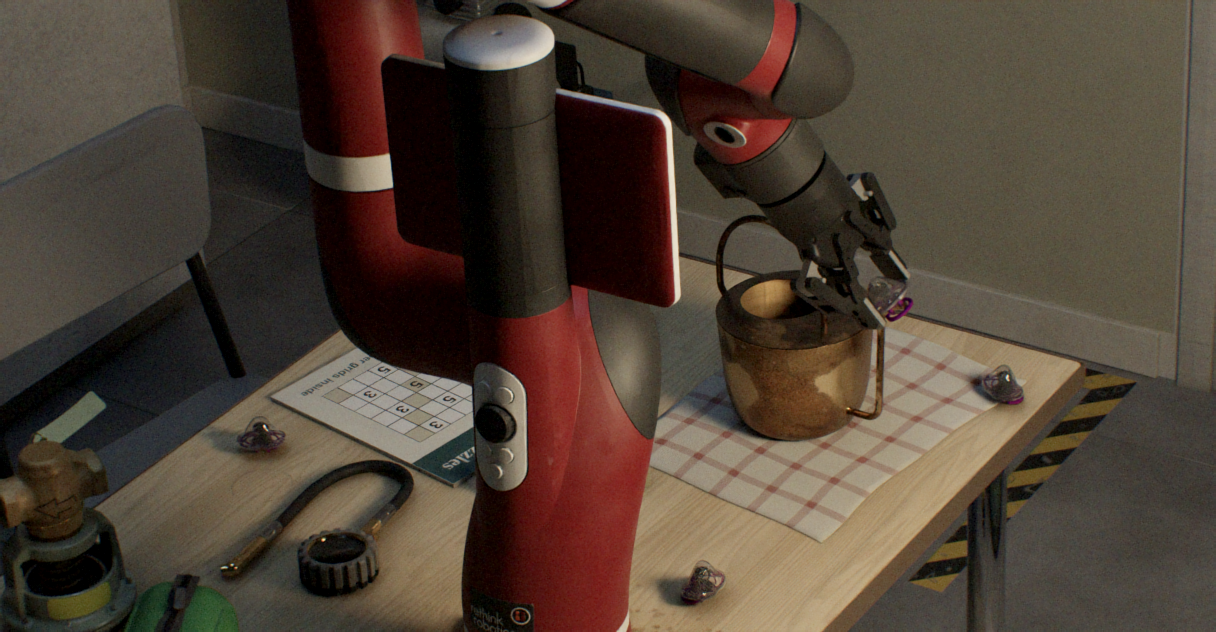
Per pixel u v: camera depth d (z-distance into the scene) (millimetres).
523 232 2223
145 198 3392
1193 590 3841
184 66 5177
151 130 3367
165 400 4413
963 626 3806
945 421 2852
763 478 2786
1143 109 4113
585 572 2356
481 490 2346
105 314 4411
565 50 4404
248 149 5127
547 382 2287
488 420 2300
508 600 2367
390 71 2283
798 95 2359
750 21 2294
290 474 2842
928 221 4417
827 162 2556
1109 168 4190
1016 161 4276
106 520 2631
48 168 3266
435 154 2293
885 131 4386
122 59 4306
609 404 2327
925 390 2904
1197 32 3992
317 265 4750
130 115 4351
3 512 2586
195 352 4532
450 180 2297
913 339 2988
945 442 2822
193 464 2868
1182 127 4091
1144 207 4187
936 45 4263
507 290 2248
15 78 4125
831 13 4343
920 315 4492
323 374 2991
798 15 2341
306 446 2884
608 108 2185
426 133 2288
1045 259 4326
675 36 2262
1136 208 4195
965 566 3922
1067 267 4310
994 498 2968
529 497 2325
